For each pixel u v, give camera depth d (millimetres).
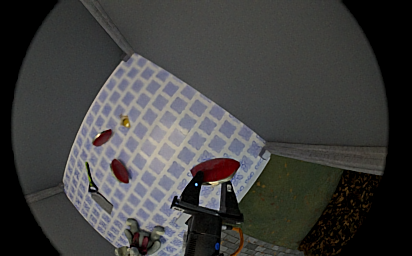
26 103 158
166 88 544
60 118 370
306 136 251
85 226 428
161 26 235
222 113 535
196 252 122
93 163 511
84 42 298
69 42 236
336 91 103
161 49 360
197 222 167
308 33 80
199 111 535
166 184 508
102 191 498
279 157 1232
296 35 94
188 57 314
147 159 517
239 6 106
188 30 207
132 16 239
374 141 70
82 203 486
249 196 1195
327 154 189
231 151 521
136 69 554
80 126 528
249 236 1144
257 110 336
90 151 517
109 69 520
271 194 1194
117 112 535
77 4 153
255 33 132
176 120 532
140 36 343
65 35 201
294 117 233
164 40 294
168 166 515
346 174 1095
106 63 478
